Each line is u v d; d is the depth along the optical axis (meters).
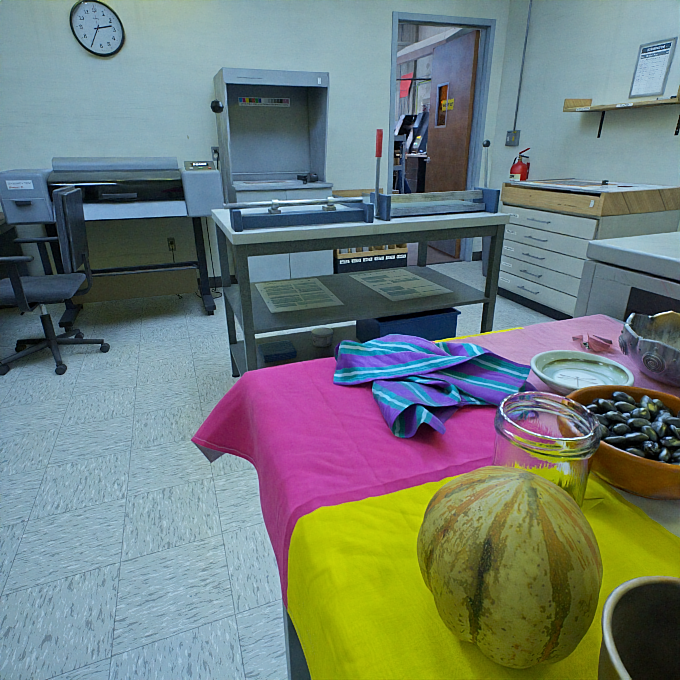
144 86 3.540
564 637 0.214
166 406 2.327
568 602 0.209
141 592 1.370
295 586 0.331
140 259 3.951
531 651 0.215
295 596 0.335
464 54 4.614
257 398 0.486
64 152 3.516
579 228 3.032
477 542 0.223
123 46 3.417
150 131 3.653
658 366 0.480
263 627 1.266
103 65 3.416
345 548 0.304
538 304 3.549
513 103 4.380
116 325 3.377
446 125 5.086
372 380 0.510
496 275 2.163
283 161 4.033
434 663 0.239
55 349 2.735
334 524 0.322
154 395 2.431
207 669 1.171
